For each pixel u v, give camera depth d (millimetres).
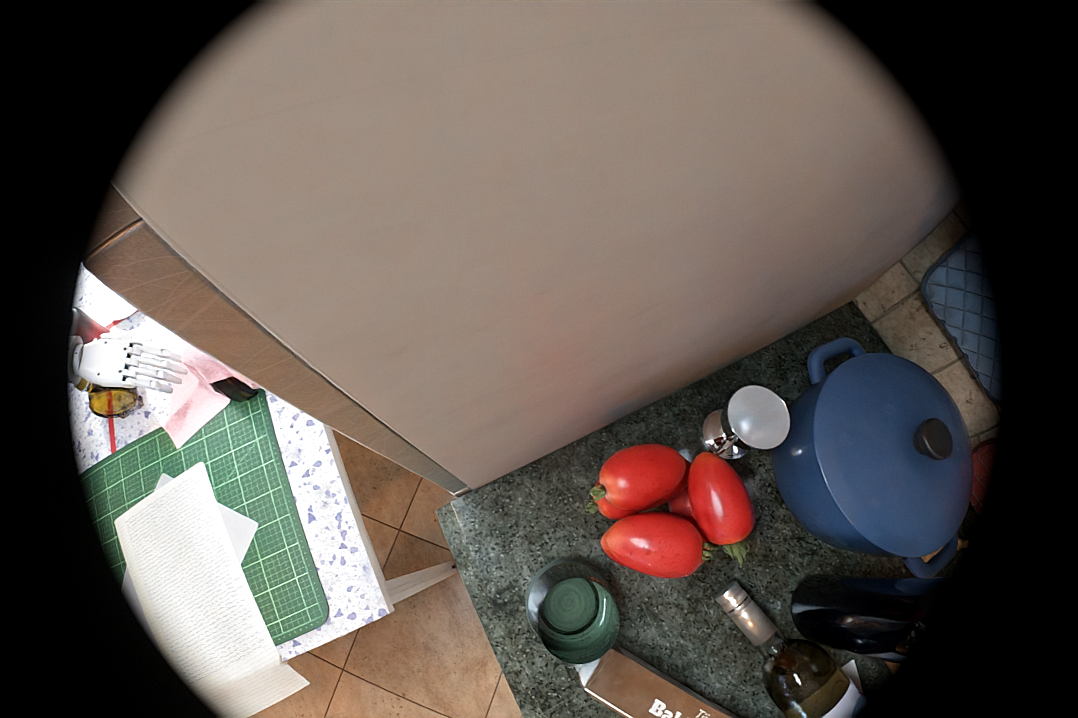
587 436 481
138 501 628
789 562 428
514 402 241
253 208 68
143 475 646
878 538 340
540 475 464
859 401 379
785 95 105
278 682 553
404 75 61
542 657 394
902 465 347
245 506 634
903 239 362
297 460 668
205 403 698
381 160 73
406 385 158
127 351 557
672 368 367
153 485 640
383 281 102
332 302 100
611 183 109
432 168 80
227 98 51
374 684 1114
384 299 108
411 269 103
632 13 67
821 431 378
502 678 1128
